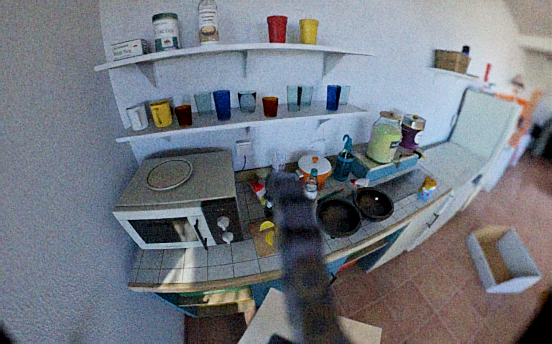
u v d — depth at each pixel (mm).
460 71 794
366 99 963
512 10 860
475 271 727
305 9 671
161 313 581
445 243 1094
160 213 474
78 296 236
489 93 988
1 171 144
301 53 763
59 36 298
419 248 1148
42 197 241
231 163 714
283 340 215
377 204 734
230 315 871
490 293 502
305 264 176
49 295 159
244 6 619
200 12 487
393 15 750
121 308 367
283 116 675
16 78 182
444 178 898
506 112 795
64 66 339
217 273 510
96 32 472
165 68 657
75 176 376
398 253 1076
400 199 772
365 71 877
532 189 1120
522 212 929
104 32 510
